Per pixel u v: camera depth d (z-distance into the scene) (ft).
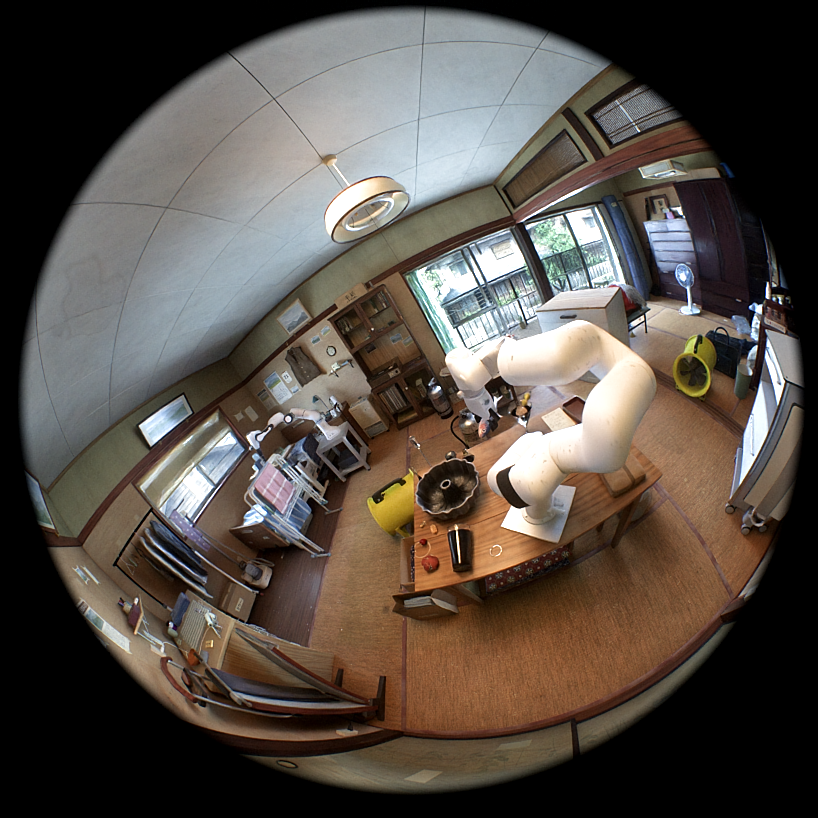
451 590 2.119
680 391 3.052
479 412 2.228
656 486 2.355
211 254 2.653
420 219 7.212
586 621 1.524
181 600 1.813
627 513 1.706
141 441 3.829
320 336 9.370
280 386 10.398
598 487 1.683
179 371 5.667
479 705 1.000
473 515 2.354
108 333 1.269
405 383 8.985
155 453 4.261
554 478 1.061
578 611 1.760
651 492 2.371
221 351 8.163
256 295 6.176
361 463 8.376
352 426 9.847
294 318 8.755
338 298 7.813
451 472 2.999
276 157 1.572
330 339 9.445
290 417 7.228
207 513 5.437
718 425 1.622
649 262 6.176
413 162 3.447
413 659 2.213
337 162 2.469
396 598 2.919
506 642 1.947
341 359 9.864
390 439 9.780
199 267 2.664
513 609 2.438
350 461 8.512
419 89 1.042
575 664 0.977
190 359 5.834
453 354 1.925
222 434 7.864
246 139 0.895
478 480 2.396
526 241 7.373
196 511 5.182
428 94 1.183
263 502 4.961
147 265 1.356
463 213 7.031
